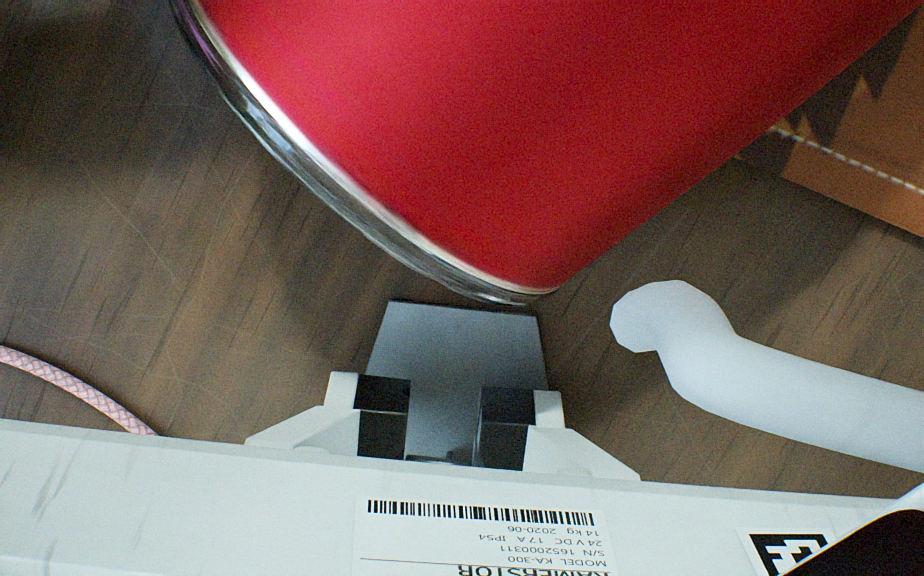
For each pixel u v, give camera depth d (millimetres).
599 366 259
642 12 159
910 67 236
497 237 180
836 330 252
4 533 172
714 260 252
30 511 177
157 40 255
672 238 252
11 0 257
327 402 236
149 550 173
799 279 250
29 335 273
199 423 273
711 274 252
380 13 164
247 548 176
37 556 168
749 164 247
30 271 270
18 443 193
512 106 166
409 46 164
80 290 269
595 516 191
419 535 182
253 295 265
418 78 165
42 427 199
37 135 263
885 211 242
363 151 171
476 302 259
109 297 269
